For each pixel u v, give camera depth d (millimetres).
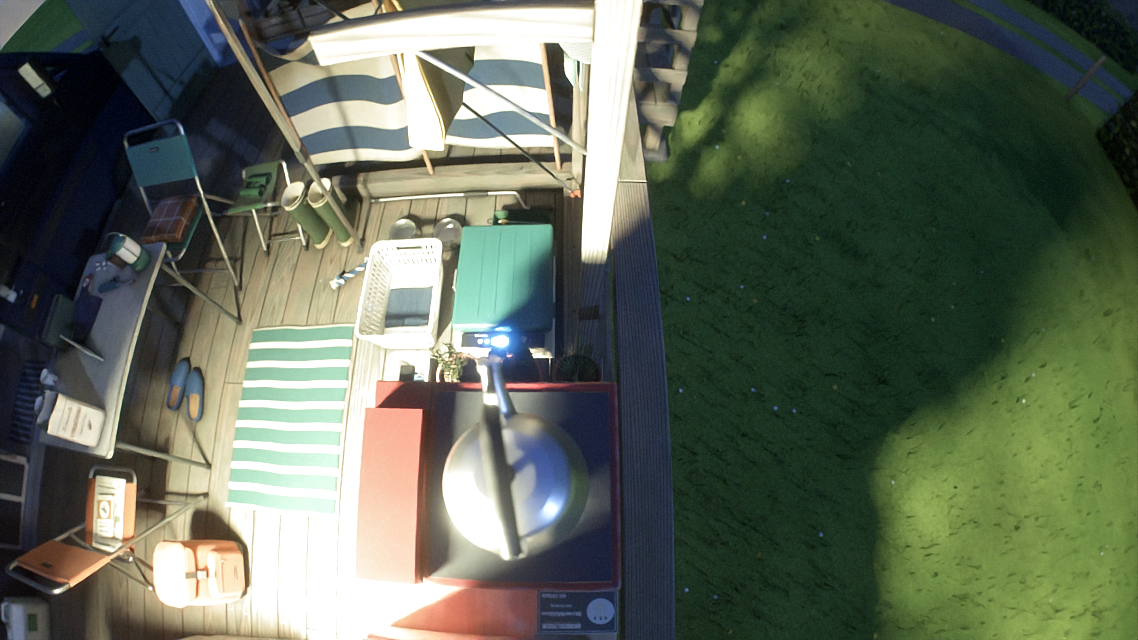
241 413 1906
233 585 1500
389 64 1593
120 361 1259
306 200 1933
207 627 1545
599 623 570
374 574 521
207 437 1864
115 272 1396
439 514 570
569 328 1930
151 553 1643
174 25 2237
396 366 1094
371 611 1634
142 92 2191
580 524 568
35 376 1942
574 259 2043
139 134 2636
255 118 2626
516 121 1993
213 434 1870
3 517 1432
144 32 1986
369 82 1702
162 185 2454
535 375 939
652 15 2847
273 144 2514
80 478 1741
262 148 2507
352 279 2149
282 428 1888
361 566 524
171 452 1829
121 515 1281
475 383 635
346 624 1609
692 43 2145
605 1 370
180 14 2246
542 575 546
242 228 2281
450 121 775
